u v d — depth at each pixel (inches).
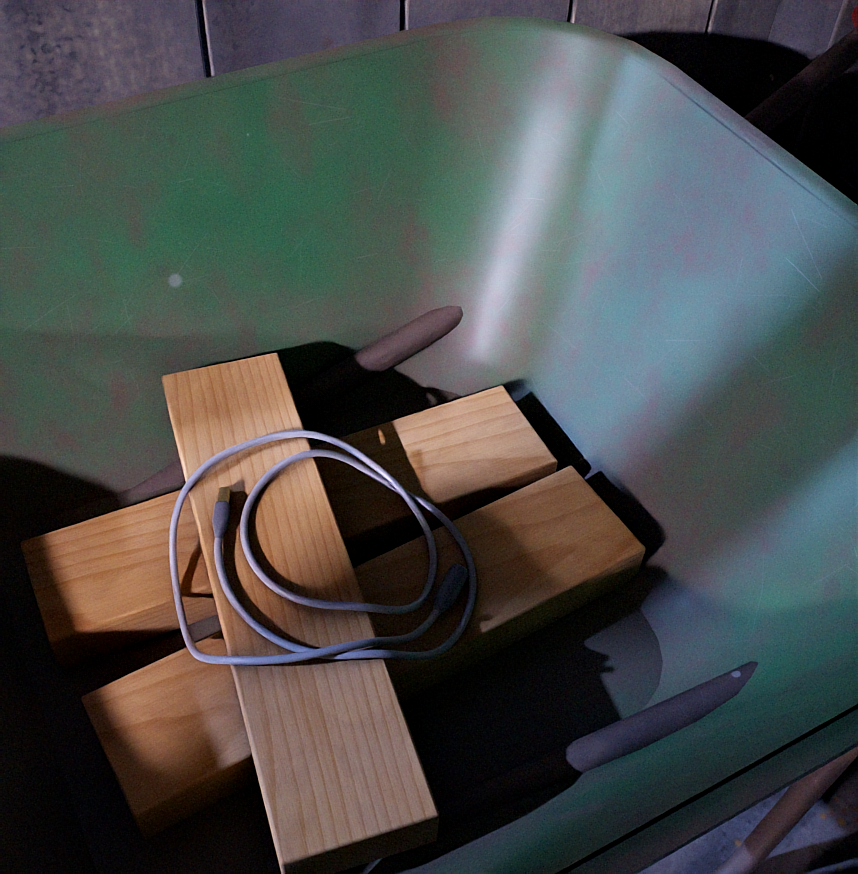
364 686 24.72
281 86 30.46
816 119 48.52
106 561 28.63
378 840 22.69
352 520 29.74
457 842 24.36
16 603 29.48
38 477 31.32
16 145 27.93
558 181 33.21
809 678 23.63
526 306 34.35
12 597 29.61
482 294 34.91
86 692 27.76
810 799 33.16
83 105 35.00
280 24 36.39
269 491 28.44
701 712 26.07
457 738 27.18
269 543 27.32
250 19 35.74
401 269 34.34
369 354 34.32
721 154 29.24
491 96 33.02
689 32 45.91
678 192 30.26
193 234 30.90
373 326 34.64
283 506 28.12
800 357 27.30
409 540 30.88
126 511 29.75
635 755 25.16
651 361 30.77
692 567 29.47
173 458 32.69
